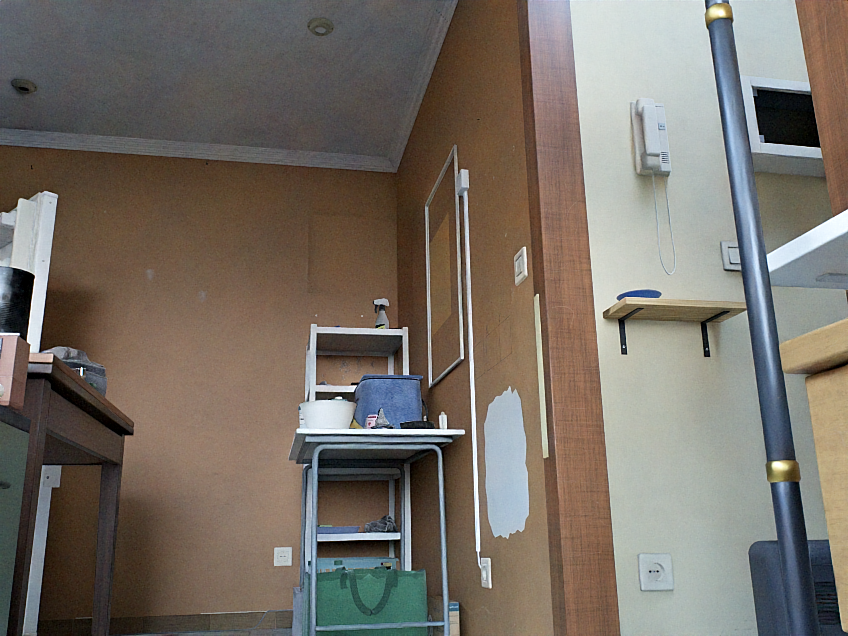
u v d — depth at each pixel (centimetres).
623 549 180.3
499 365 223.6
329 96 367.5
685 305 185.6
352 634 243.0
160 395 375.8
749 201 64.6
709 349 198.6
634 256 201.9
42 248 275.4
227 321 392.0
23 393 126.8
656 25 223.9
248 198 411.8
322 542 372.6
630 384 191.9
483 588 231.8
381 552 376.8
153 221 398.2
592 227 201.7
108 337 378.3
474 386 250.3
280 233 410.1
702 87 221.2
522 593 196.6
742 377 198.7
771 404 60.2
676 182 210.7
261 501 372.0
